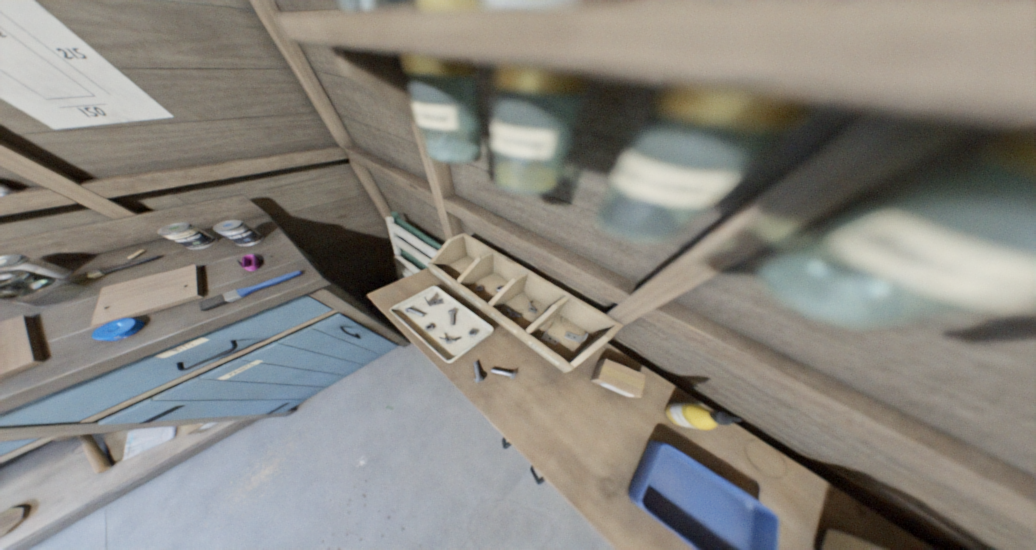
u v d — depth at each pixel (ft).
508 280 2.064
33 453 2.636
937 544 1.193
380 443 3.309
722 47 0.216
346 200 3.271
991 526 0.953
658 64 0.251
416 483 3.027
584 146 0.974
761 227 0.670
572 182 1.134
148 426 2.064
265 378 2.516
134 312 1.621
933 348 0.702
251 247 2.230
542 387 1.486
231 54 1.865
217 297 1.750
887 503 1.223
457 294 2.006
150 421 1.993
